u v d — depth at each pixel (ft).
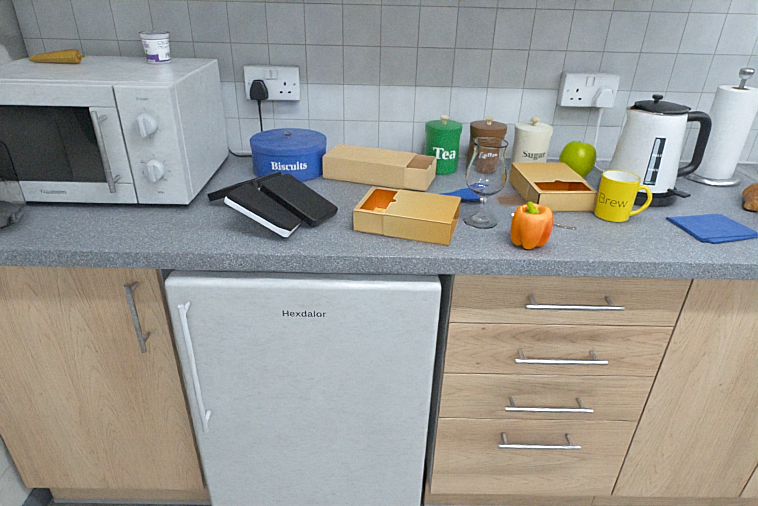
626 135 3.976
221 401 3.791
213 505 4.387
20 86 3.324
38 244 3.257
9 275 3.443
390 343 3.526
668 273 3.282
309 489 4.280
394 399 3.782
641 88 4.672
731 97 4.180
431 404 4.538
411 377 3.677
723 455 4.308
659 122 3.780
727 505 4.966
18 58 4.431
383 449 4.043
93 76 3.539
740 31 4.438
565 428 4.151
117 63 4.016
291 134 4.494
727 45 4.494
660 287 3.490
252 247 3.285
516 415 4.080
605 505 4.966
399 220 3.374
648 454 4.302
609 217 3.729
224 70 4.595
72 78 3.462
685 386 3.930
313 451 4.054
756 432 4.174
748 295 3.522
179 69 3.847
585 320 3.625
